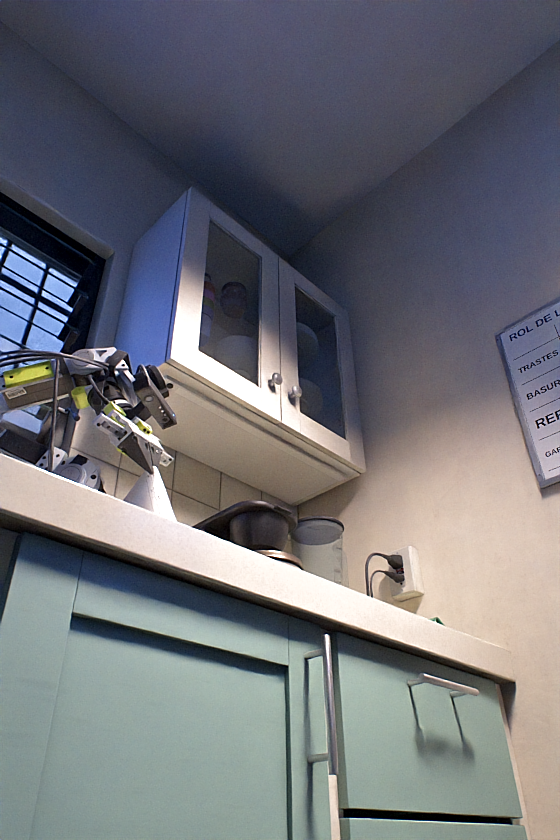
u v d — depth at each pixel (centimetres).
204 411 150.3
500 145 196.0
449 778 97.1
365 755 85.5
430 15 190.3
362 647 95.3
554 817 109.4
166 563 72.2
